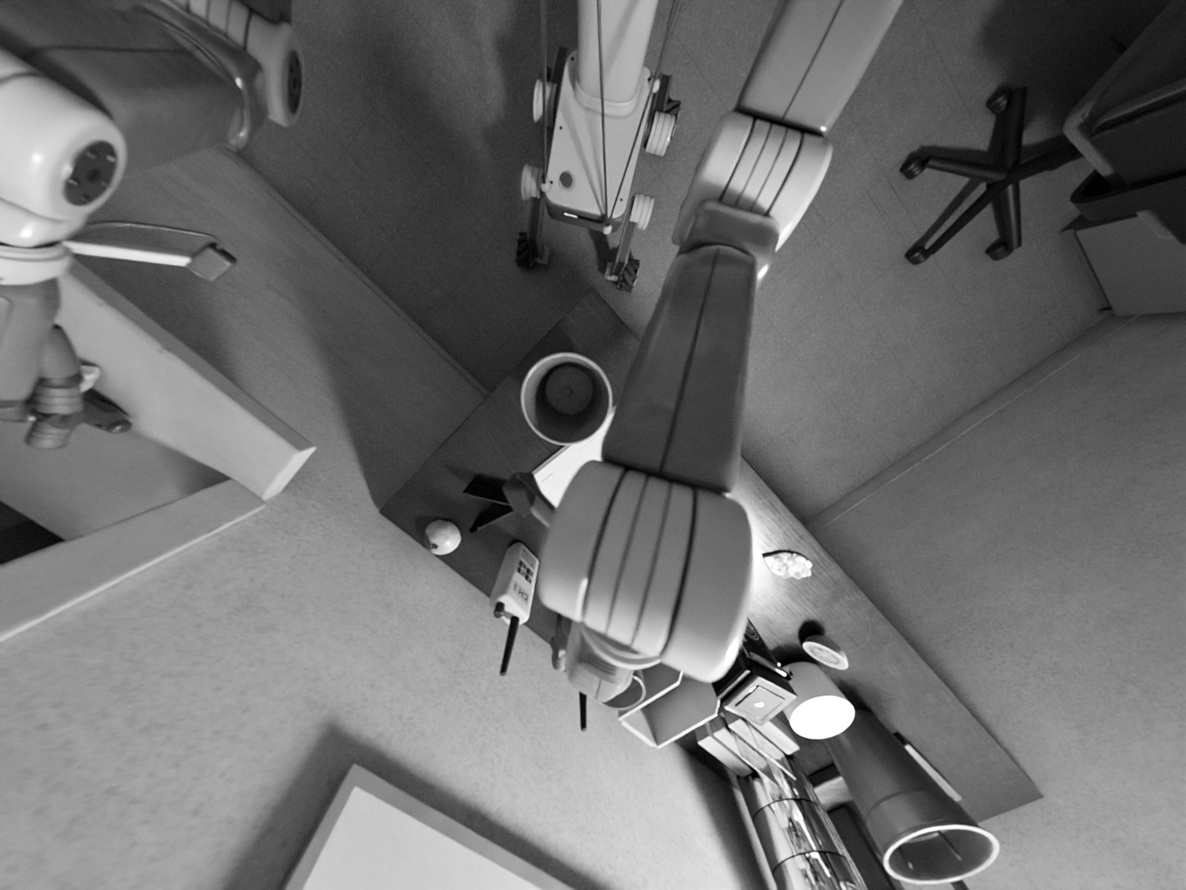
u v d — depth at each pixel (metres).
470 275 1.201
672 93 1.028
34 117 0.139
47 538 0.421
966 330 1.220
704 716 0.502
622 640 0.104
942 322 1.213
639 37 0.588
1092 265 1.100
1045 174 1.069
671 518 0.101
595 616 0.102
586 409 0.417
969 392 1.289
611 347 0.406
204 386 0.331
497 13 0.980
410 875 0.253
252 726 0.254
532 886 0.304
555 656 0.263
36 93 0.140
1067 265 1.147
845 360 1.263
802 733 0.516
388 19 0.989
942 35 0.972
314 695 0.294
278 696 0.276
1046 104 1.015
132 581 0.261
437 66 1.021
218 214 0.752
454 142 1.079
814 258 1.159
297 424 0.495
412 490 0.474
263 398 0.482
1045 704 0.728
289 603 0.328
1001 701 0.772
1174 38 0.627
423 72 1.026
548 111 0.833
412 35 0.999
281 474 0.362
